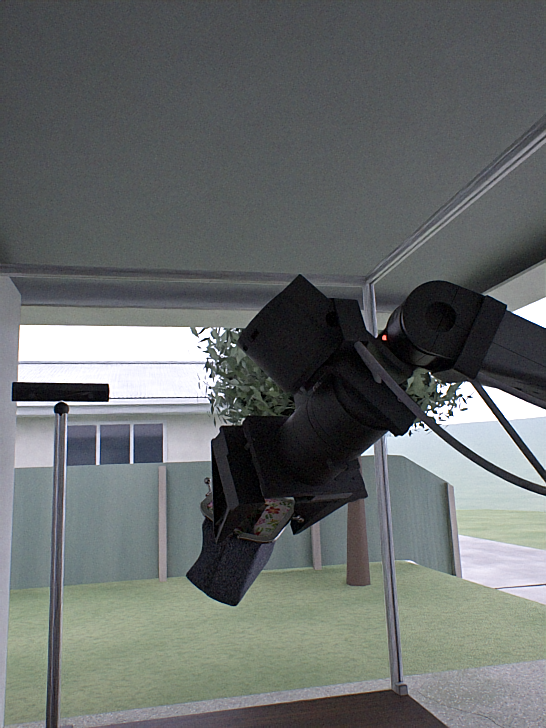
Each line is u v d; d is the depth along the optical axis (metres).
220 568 0.552
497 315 0.442
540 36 1.798
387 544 1.202
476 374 0.430
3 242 3.169
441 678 3.818
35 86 1.932
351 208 2.923
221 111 2.102
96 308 3.927
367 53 1.839
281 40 1.769
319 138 2.297
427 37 1.782
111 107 2.055
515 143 0.782
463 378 0.444
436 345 0.440
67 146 2.284
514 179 2.694
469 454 0.364
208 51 1.803
